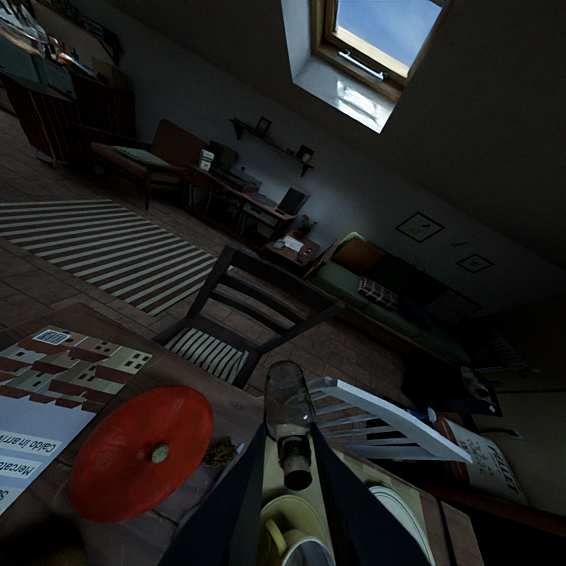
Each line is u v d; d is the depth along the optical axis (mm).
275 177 1951
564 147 775
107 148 1586
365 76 1147
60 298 944
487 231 1615
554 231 1244
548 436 1196
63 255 1115
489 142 922
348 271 1919
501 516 731
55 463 237
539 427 1249
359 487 74
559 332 1538
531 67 617
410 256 1985
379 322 1669
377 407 399
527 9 520
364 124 1261
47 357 303
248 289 576
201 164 1750
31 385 273
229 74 1547
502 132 848
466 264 1836
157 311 1109
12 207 1207
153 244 1516
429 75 793
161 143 1902
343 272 1836
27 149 1736
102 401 292
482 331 1924
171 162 1964
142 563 213
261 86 1472
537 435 1231
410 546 54
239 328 1277
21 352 295
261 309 1504
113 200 1725
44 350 308
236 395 383
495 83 703
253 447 100
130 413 234
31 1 1708
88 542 209
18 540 194
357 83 1195
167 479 205
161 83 1764
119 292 1095
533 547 713
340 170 1707
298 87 1267
